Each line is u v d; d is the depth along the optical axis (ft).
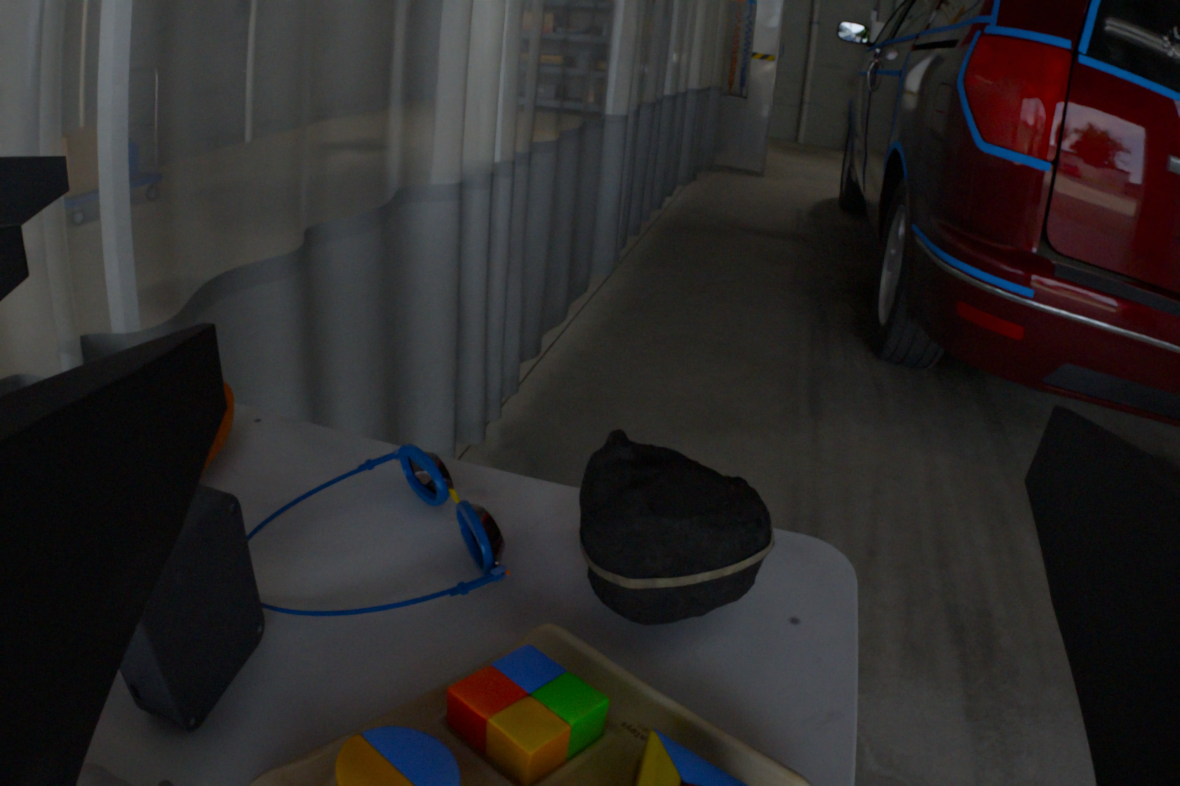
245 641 1.130
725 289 10.818
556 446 6.616
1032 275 5.574
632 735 1.079
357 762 0.858
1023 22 5.171
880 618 4.867
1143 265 5.170
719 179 18.649
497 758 0.985
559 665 1.099
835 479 6.484
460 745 1.010
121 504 0.186
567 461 6.416
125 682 0.931
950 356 9.421
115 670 0.183
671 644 1.308
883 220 9.889
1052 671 4.300
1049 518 0.231
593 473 1.356
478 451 6.427
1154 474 0.181
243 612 1.120
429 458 1.557
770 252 12.892
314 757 0.932
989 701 4.101
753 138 19.532
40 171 0.530
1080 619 0.203
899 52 9.177
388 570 1.414
